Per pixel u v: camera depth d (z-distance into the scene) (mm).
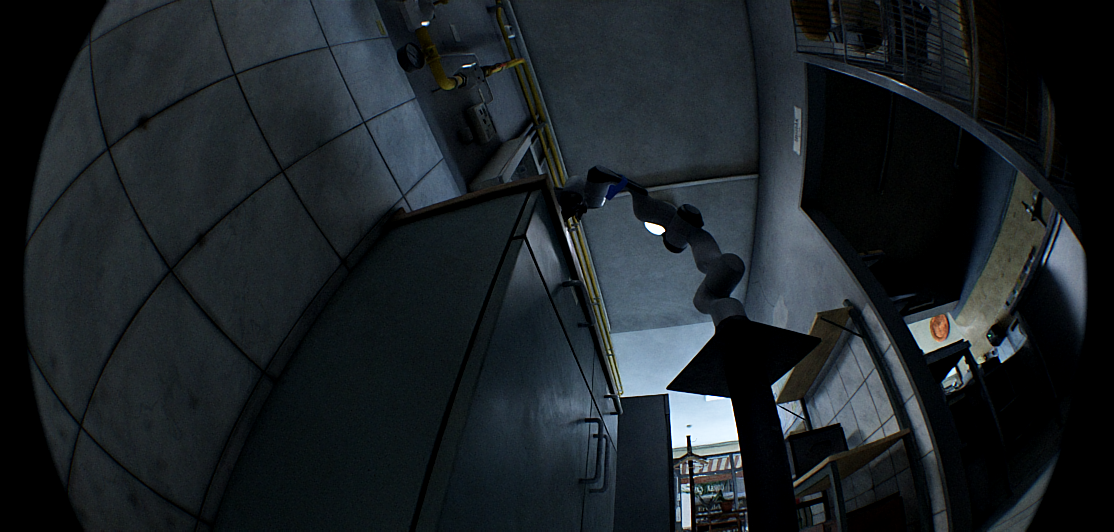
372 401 279
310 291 453
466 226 509
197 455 196
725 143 2122
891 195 1958
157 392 164
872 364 1005
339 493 205
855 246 2452
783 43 1188
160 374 175
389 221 642
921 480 488
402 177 720
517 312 375
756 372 701
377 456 229
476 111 1059
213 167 268
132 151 121
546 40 1799
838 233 1367
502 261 405
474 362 286
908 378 721
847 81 1472
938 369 734
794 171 1612
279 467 235
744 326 663
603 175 1182
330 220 506
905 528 440
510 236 440
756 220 2508
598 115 2148
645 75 1888
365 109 589
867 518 579
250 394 311
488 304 343
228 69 249
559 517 401
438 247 484
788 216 1847
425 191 811
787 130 1548
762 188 2219
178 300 219
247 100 305
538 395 400
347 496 202
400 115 713
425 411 255
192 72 184
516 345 359
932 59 300
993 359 908
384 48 630
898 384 790
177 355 207
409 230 587
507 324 344
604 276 3220
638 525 2207
